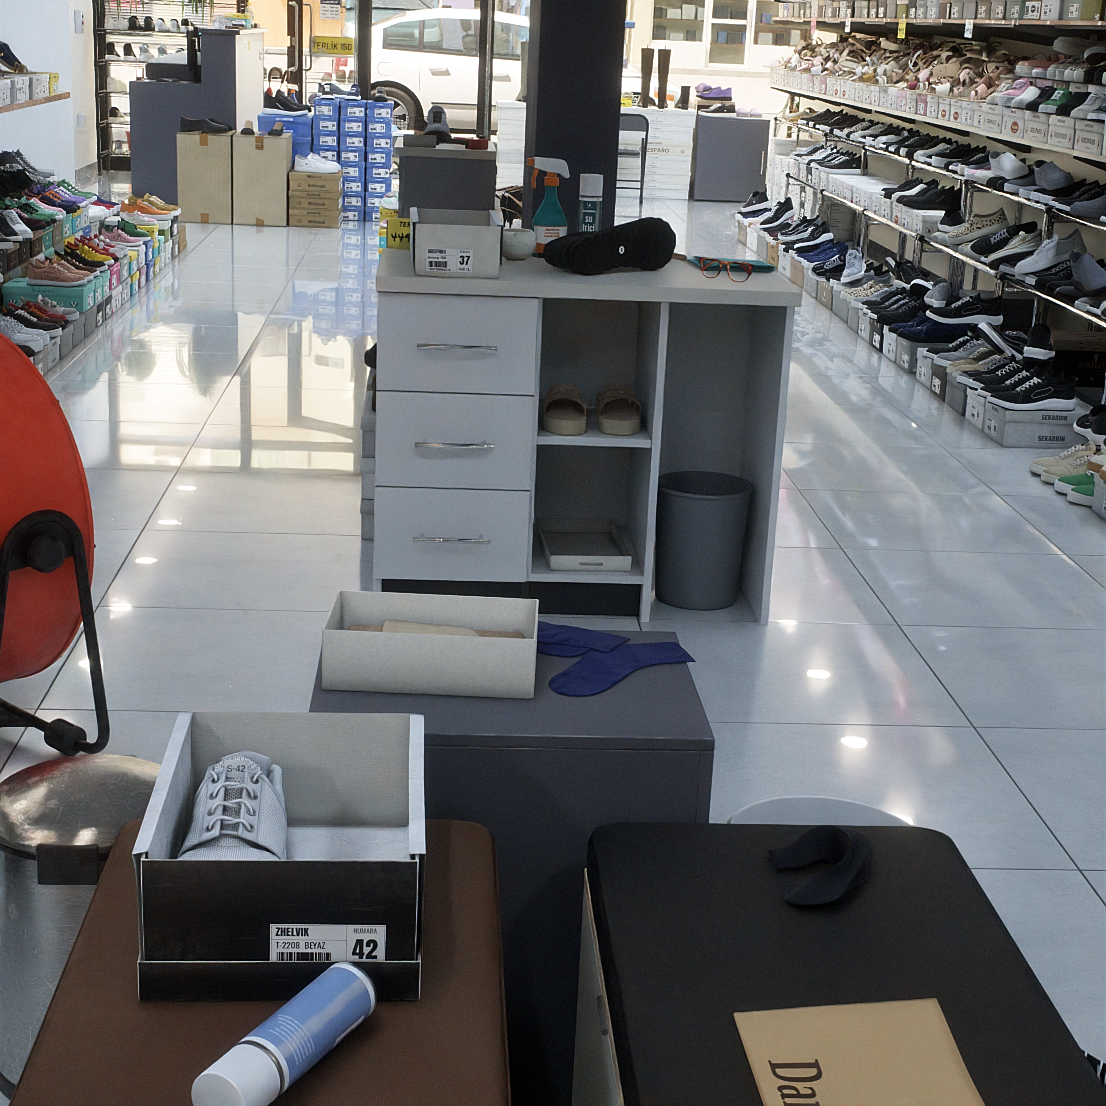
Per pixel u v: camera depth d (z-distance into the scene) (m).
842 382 6.754
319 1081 1.429
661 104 13.326
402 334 3.692
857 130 10.484
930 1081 1.459
